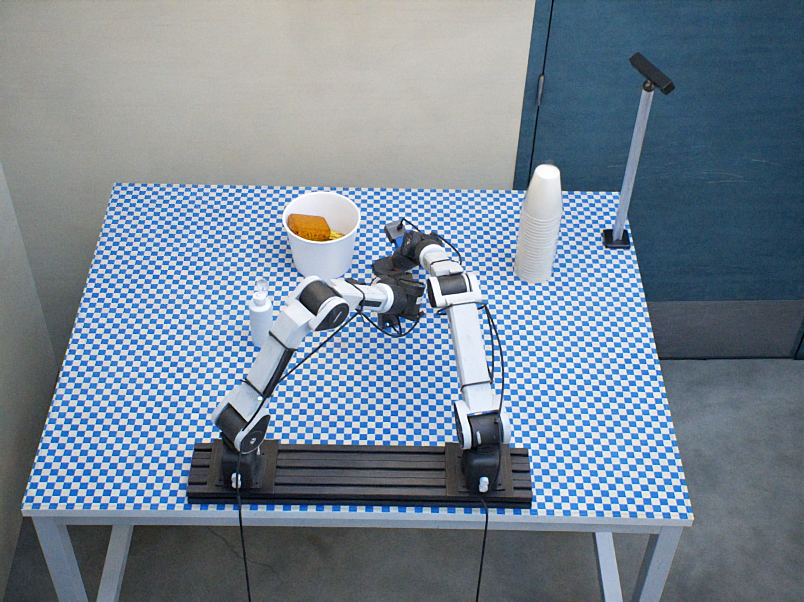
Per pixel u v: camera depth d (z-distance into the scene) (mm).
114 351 2540
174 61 2867
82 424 2394
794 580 3153
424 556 3177
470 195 2943
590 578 3140
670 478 2321
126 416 2410
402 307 2281
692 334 3626
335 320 2119
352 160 3099
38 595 3080
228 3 2760
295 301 2129
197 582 3111
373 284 2421
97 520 2290
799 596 3119
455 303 2210
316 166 3109
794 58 2928
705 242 3355
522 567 3159
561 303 2669
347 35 2830
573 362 2539
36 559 3157
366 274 2727
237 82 2915
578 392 2477
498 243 2814
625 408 2448
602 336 2596
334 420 2410
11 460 3139
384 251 2786
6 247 3106
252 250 2781
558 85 2956
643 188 3205
